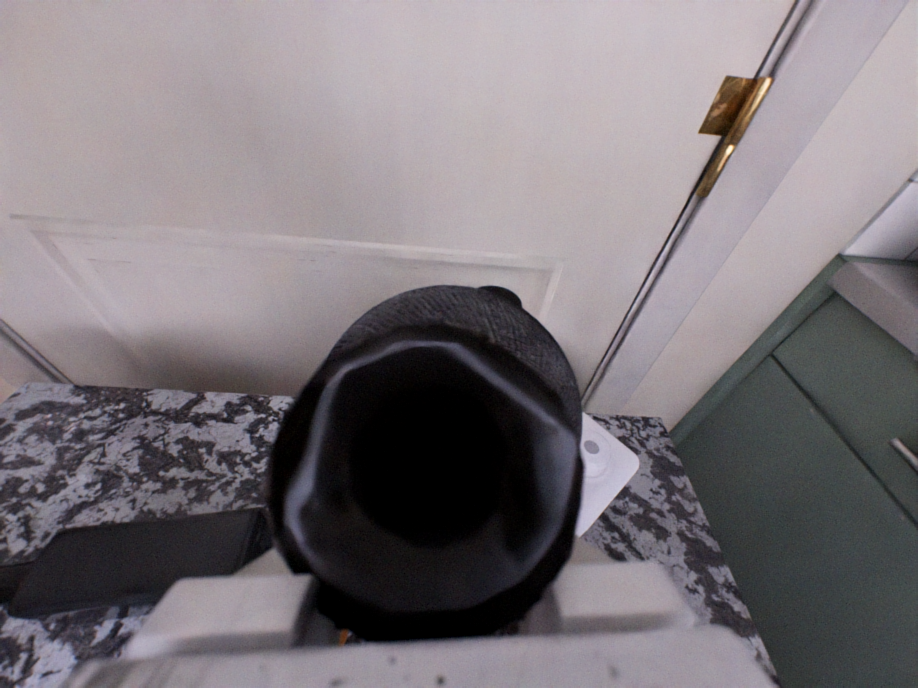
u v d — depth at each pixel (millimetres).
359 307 555
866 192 445
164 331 583
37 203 436
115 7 316
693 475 787
